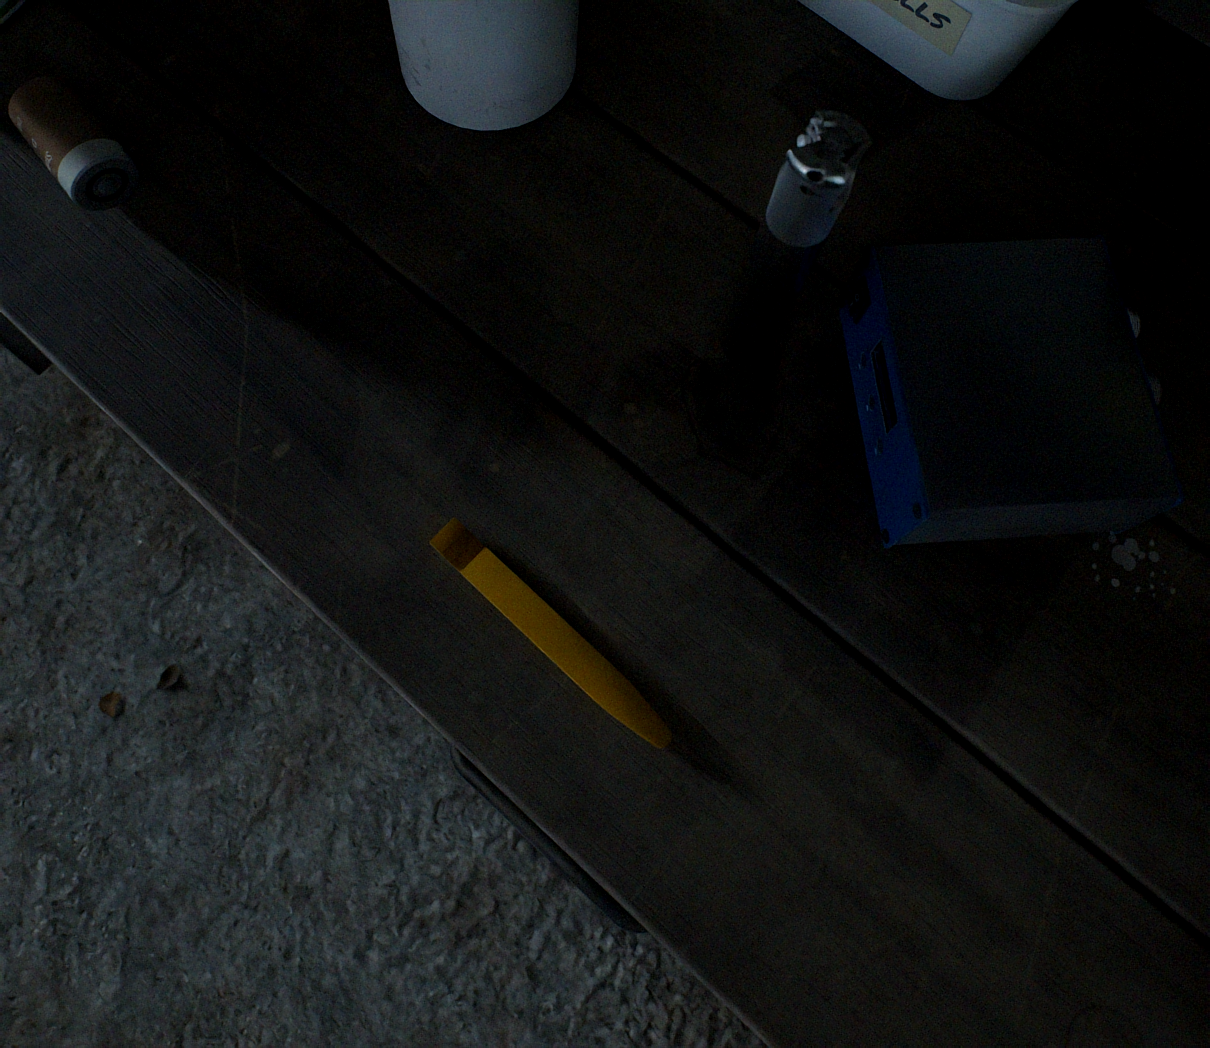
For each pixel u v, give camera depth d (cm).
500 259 47.5
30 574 120.1
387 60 51.8
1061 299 41.8
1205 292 48.2
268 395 44.4
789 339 46.4
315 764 113.1
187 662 116.8
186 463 43.1
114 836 109.5
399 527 42.3
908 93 52.1
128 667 116.4
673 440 44.3
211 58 51.4
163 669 116.4
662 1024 104.5
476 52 45.1
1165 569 42.8
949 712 40.2
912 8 48.1
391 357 45.3
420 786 112.6
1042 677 40.9
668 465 43.8
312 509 42.5
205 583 120.4
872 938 37.0
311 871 108.9
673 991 105.7
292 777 112.5
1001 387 40.1
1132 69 53.3
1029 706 40.4
